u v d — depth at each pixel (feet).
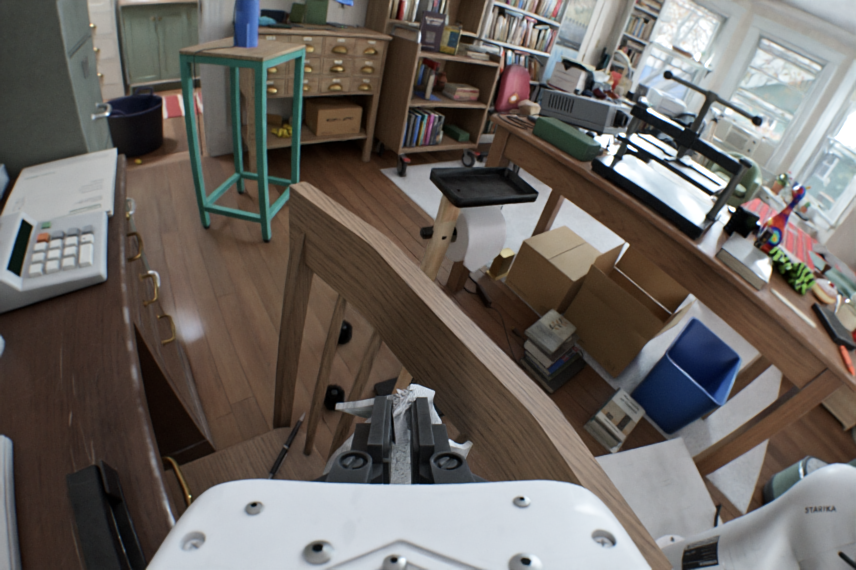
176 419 2.340
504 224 2.394
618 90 11.446
